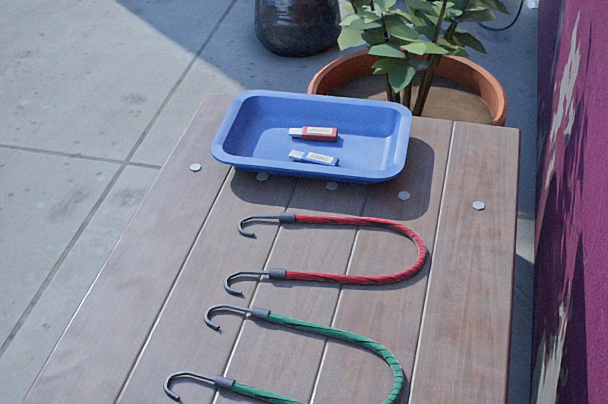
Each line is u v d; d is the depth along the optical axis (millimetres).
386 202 846
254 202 851
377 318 721
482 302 733
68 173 1622
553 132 1365
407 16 1247
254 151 917
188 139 944
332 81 1363
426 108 1321
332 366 681
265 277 765
